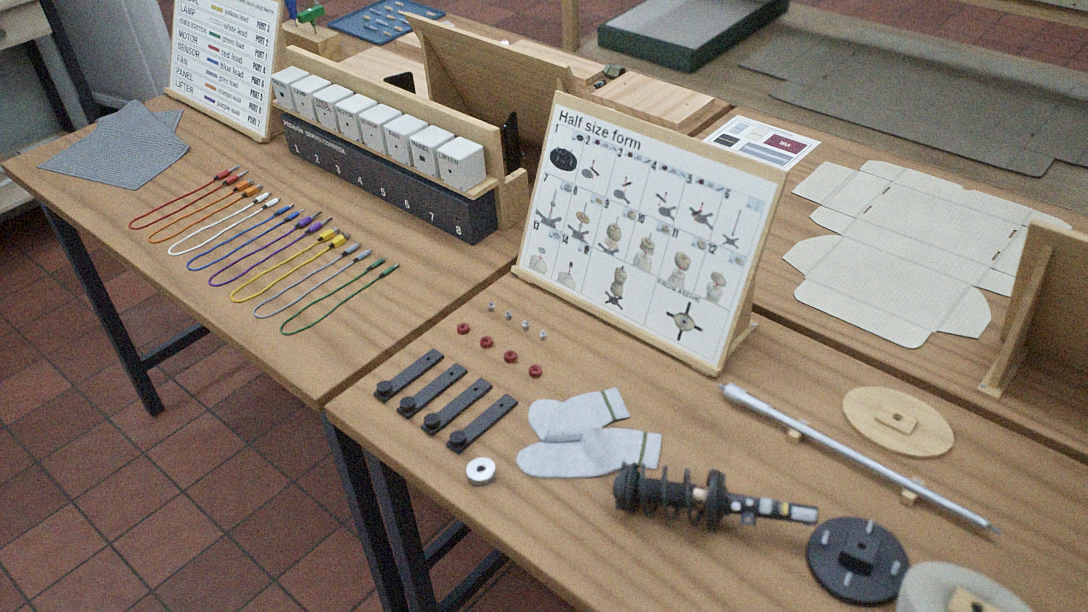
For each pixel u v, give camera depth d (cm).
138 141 200.6
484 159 159.1
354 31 245.6
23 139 330.1
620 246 141.7
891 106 327.7
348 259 162.9
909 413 126.0
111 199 183.5
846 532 110.6
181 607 203.1
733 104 339.3
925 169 176.9
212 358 269.0
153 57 324.2
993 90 333.4
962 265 152.1
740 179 126.6
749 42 379.6
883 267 152.8
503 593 201.8
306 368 140.7
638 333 140.8
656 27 373.1
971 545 109.7
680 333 137.2
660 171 134.8
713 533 113.0
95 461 239.0
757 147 186.6
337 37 228.4
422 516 219.6
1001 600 95.2
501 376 137.1
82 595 206.8
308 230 169.2
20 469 238.1
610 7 469.1
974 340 138.0
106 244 171.3
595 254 145.1
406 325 147.6
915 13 443.4
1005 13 438.2
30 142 332.4
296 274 160.2
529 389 134.6
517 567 206.9
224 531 219.2
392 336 145.7
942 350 136.7
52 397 259.2
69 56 291.1
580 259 147.2
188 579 208.8
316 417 247.7
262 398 254.6
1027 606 94.5
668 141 133.1
